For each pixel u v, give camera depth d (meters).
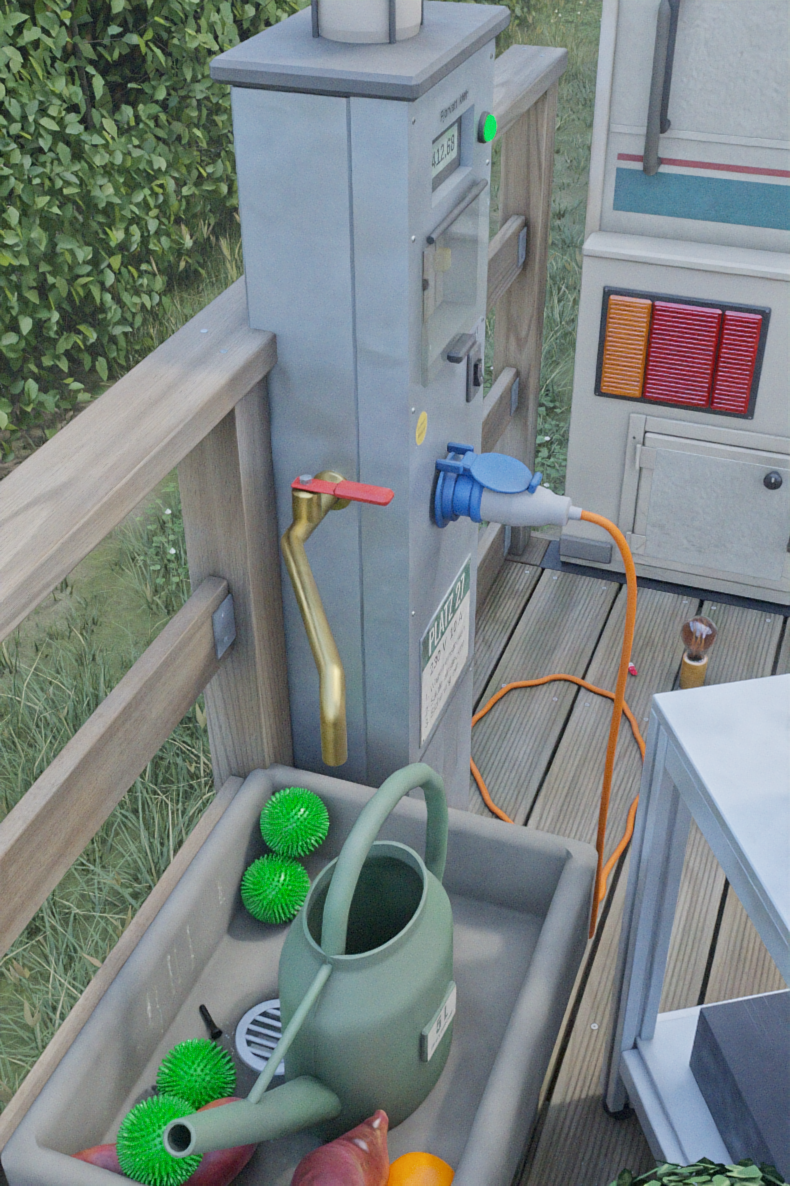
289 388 1.260
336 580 1.373
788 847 1.076
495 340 2.291
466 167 1.265
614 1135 1.553
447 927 1.205
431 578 1.418
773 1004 1.400
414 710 1.460
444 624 1.500
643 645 2.302
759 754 1.165
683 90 2.033
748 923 1.806
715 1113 1.392
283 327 1.225
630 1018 1.453
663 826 1.282
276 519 1.348
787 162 2.038
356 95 1.068
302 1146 1.219
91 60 4.113
